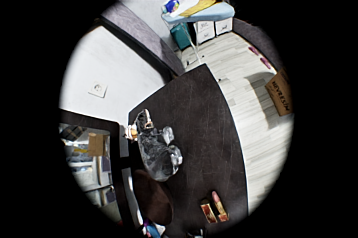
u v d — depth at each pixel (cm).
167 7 30.2
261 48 48.9
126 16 31.0
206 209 8.3
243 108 66.3
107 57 28.4
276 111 40.9
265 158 39.7
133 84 47.0
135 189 16.5
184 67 127.4
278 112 38.6
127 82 42.0
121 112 33.7
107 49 28.1
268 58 48.1
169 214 10.6
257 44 51.8
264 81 52.9
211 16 12.8
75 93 13.1
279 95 33.7
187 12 19.7
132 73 48.0
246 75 68.2
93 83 20.3
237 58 77.5
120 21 25.5
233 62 80.6
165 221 9.3
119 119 31.5
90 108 18.7
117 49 36.0
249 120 60.0
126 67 43.0
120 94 35.3
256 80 59.7
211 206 8.6
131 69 47.7
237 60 77.3
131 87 44.6
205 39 105.6
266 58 50.1
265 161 38.7
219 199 8.6
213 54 101.1
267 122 46.6
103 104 24.9
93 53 19.8
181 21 23.2
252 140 53.7
